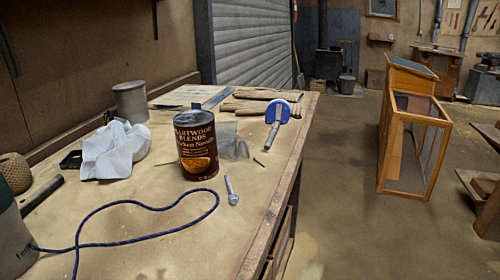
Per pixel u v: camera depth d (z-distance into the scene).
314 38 4.682
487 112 3.126
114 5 0.748
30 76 0.512
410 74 1.852
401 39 4.066
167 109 0.849
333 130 2.705
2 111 0.456
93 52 0.713
